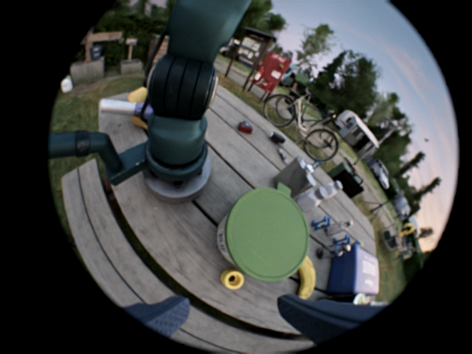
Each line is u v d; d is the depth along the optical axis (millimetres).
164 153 129
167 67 73
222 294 117
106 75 994
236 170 338
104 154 76
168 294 167
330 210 414
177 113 109
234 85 3325
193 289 105
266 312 105
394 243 1334
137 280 142
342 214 436
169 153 130
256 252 117
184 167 160
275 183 364
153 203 175
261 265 106
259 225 145
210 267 149
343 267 190
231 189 288
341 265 201
